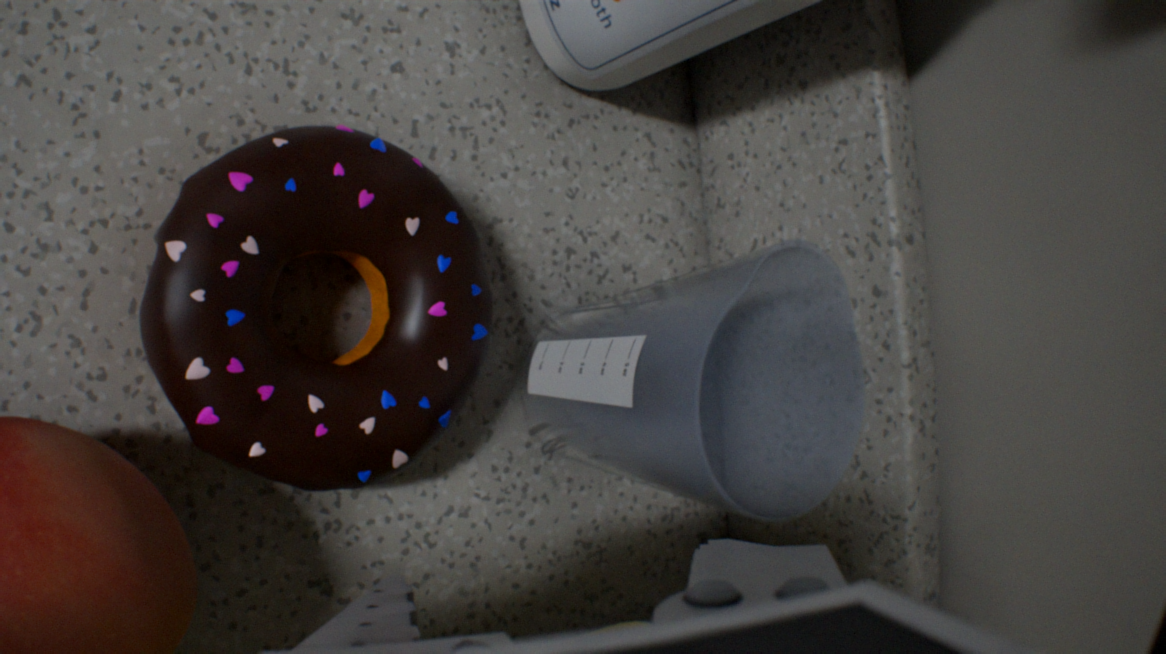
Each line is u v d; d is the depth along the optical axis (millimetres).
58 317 200
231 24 226
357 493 245
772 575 91
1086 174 210
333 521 241
